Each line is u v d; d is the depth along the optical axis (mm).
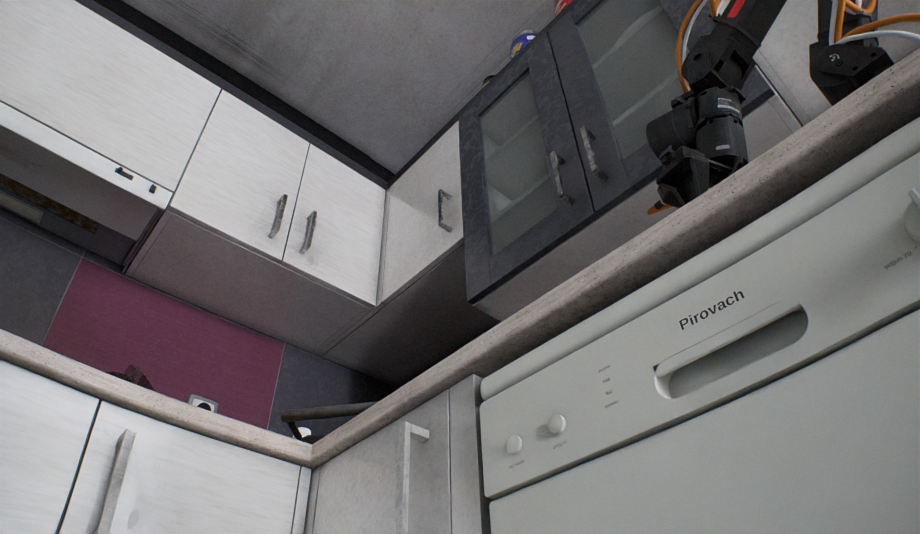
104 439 764
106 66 1440
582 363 604
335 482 893
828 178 480
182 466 822
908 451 353
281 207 1566
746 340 502
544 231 1219
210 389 1551
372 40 2233
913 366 371
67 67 1349
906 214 401
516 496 600
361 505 812
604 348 591
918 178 416
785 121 970
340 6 2130
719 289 519
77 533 677
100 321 1434
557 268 1243
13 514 642
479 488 653
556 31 1567
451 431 733
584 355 607
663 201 769
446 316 1716
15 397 706
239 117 1696
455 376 760
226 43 2223
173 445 829
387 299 1653
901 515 342
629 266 604
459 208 1549
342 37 2221
